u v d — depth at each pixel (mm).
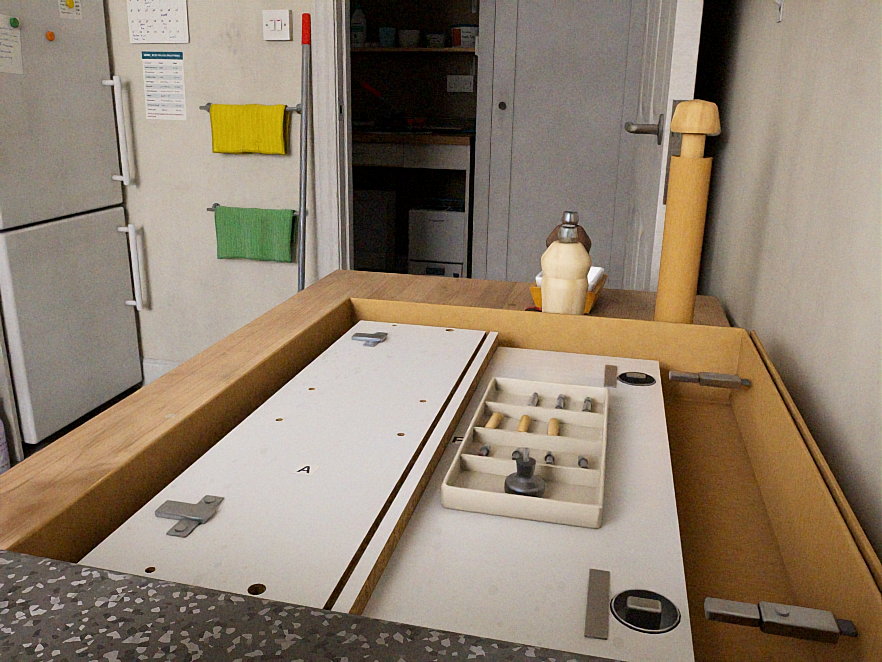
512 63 3481
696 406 765
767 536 539
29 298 2151
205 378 830
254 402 627
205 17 2316
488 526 458
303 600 365
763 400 624
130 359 2646
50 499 580
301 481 477
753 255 1012
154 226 2571
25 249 2120
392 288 1221
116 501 454
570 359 749
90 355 2435
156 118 2452
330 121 2310
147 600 221
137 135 2487
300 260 2341
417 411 585
